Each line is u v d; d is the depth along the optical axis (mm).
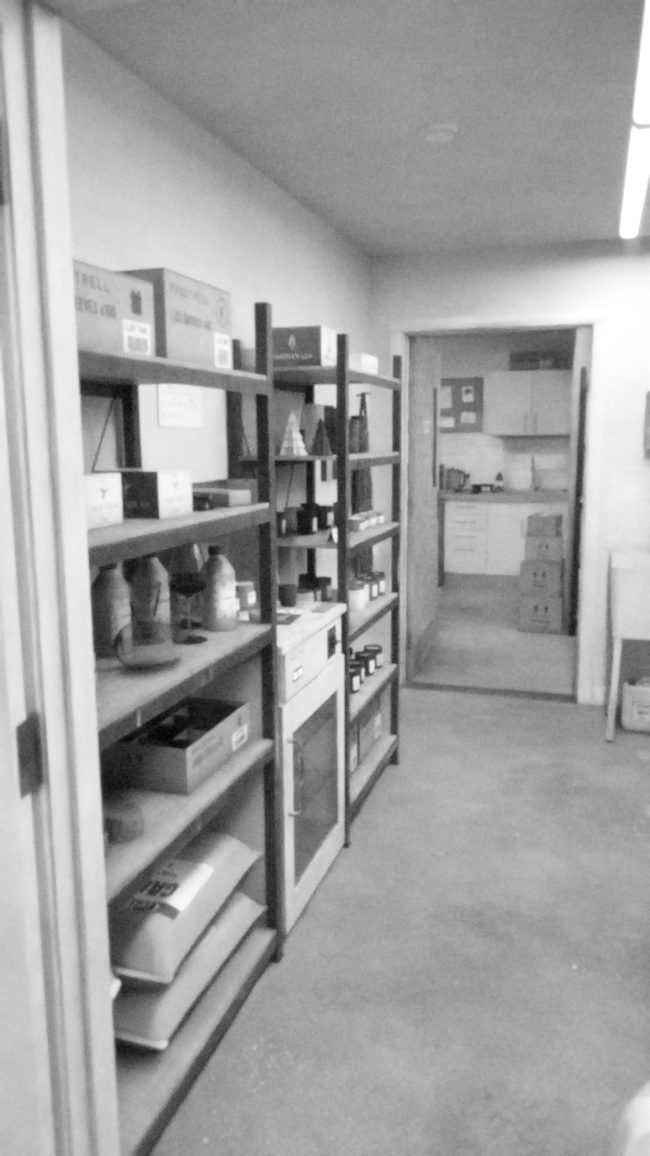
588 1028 2086
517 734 4133
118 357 1444
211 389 2788
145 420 2391
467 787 3517
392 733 3745
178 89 2356
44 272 1104
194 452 2691
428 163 3016
